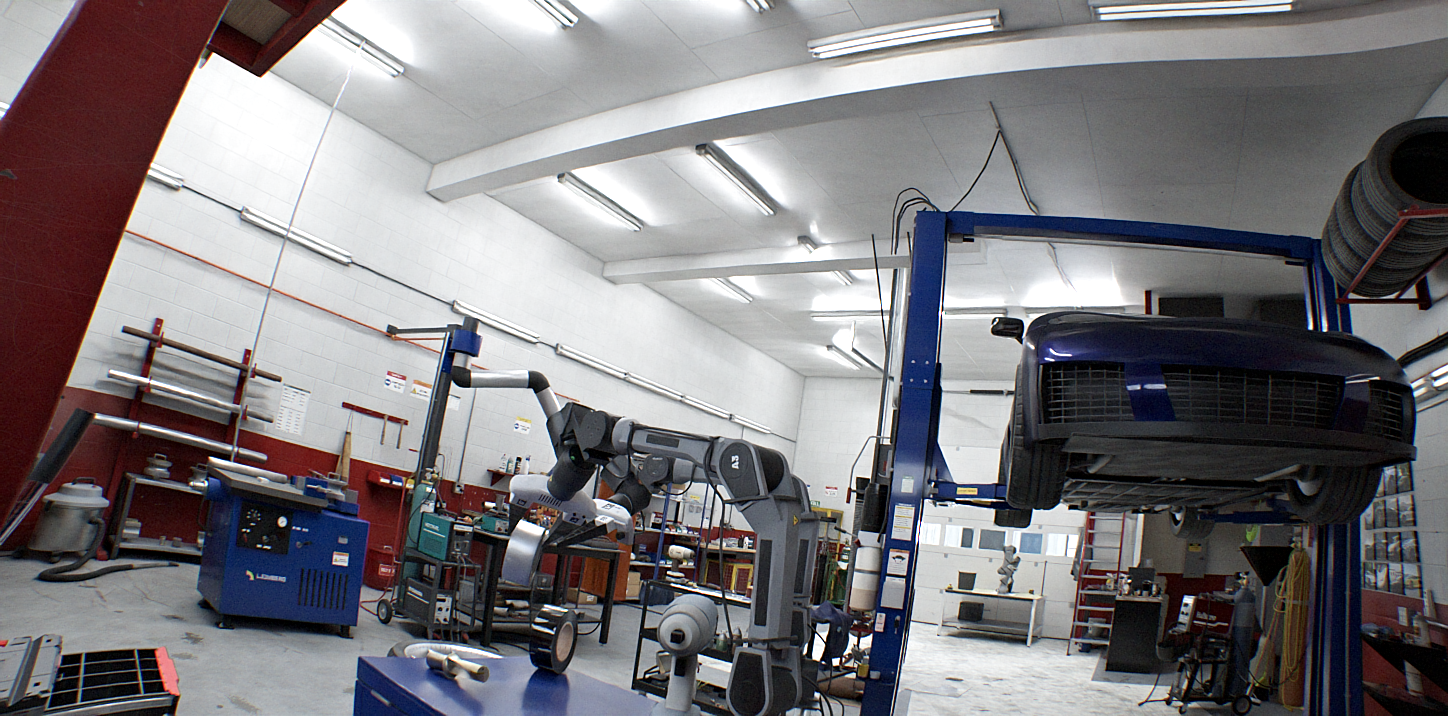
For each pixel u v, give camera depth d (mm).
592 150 5512
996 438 11699
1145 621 7029
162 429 4106
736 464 881
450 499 6999
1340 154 3867
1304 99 3488
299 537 3719
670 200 7002
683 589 4069
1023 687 6139
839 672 3845
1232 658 4791
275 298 5293
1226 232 4107
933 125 4991
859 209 6566
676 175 6448
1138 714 4864
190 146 4454
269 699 2517
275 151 5189
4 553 3457
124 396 4066
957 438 12058
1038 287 7630
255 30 1657
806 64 4532
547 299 8262
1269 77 3062
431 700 921
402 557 4764
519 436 7871
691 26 4305
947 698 5540
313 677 3007
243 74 4800
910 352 4534
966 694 5741
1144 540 9909
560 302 8447
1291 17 2890
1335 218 3324
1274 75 3032
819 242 7478
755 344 12106
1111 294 7407
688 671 925
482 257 7411
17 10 3535
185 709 2159
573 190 6881
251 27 1641
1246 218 5109
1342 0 2720
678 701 912
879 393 13057
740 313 10463
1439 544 3133
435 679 1034
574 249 8641
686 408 10645
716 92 4884
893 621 4100
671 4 4105
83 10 357
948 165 5504
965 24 3744
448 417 7018
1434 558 3177
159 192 4260
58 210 350
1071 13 3513
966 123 4878
